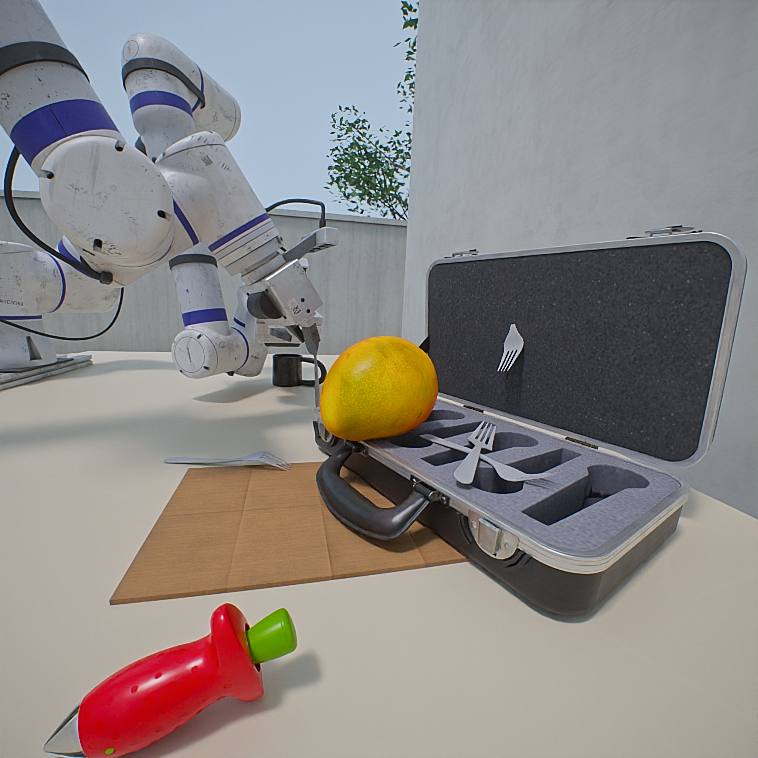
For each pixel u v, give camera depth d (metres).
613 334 0.388
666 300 0.343
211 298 0.733
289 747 0.163
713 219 0.527
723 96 0.506
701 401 0.333
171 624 0.225
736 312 0.306
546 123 0.915
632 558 0.267
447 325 0.588
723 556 0.314
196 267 0.714
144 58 0.641
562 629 0.235
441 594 0.263
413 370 0.385
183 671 0.160
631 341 0.374
